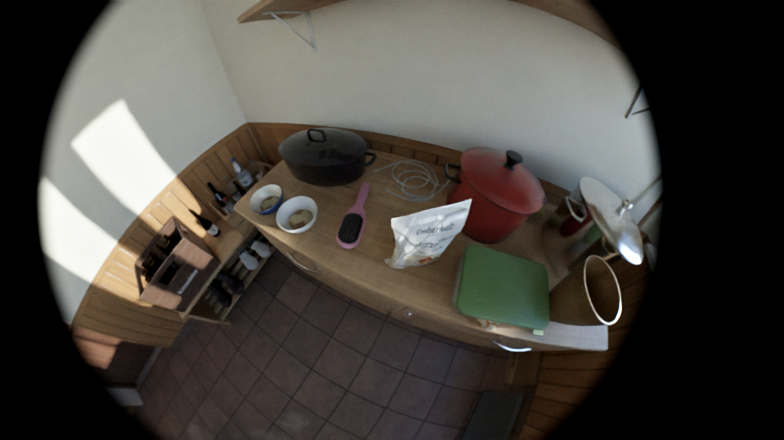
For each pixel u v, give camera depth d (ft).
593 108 0.499
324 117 2.272
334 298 3.358
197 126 2.348
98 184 0.969
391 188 1.764
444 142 1.701
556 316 0.543
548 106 0.812
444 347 2.348
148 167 1.733
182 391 1.498
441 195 1.622
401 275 1.169
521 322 0.574
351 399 1.911
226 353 2.453
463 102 1.292
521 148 1.221
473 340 1.593
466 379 1.790
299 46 1.571
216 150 2.877
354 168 1.707
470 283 0.820
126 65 0.823
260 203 1.747
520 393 1.144
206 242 2.933
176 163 2.195
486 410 1.188
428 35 1.008
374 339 2.700
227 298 2.989
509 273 0.790
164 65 1.360
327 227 1.534
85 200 0.780
